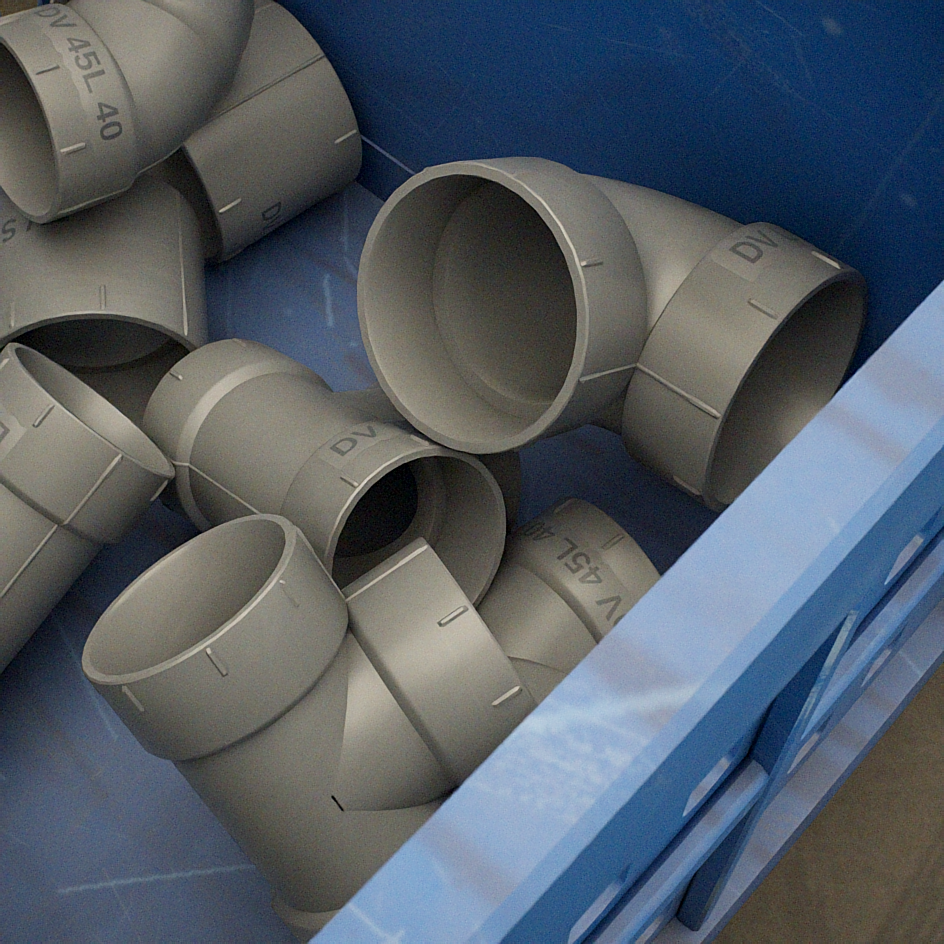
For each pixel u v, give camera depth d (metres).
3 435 0.388
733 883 0.398
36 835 0.425
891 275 0.388
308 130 0.489
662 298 0.374
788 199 0.397
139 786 0.433
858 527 0.180
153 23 0.421
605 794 0.163
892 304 0.395
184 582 0.368
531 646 0.401
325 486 0.381
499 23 0.432
